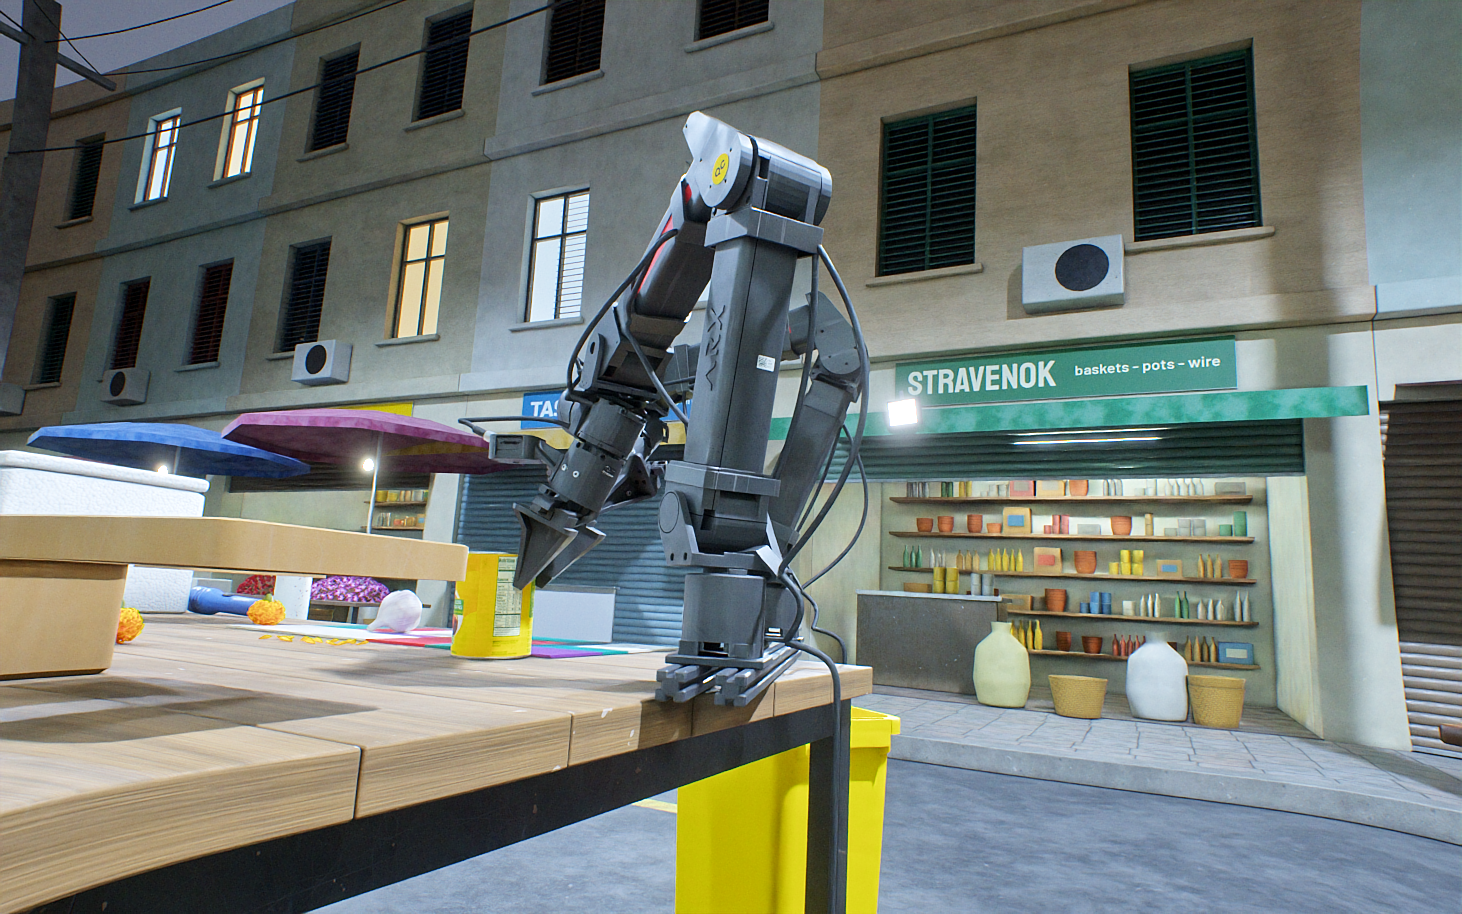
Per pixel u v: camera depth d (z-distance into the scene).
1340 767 4.622
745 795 1.684
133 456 9.367
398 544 0.417
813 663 0.971
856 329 0.610
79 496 1.212
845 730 0.932
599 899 2.363
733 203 0.626
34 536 0.382
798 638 0.988
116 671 0.551
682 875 1.879
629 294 0.773
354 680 0.578
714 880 1.757
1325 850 3.352
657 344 0.802
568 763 0.470
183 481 1.348
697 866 1.824
